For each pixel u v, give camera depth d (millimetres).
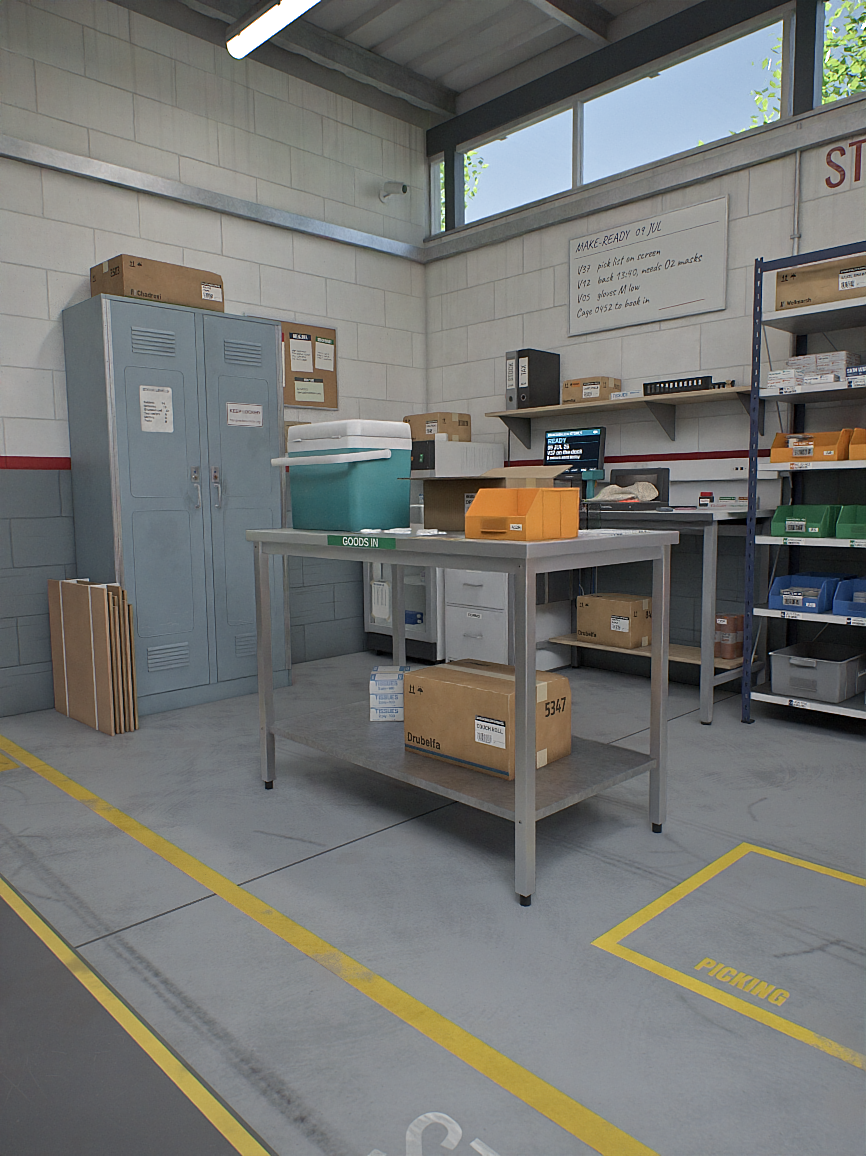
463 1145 1264
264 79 4448
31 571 3791
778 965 1731
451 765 2339
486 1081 1401
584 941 1832
